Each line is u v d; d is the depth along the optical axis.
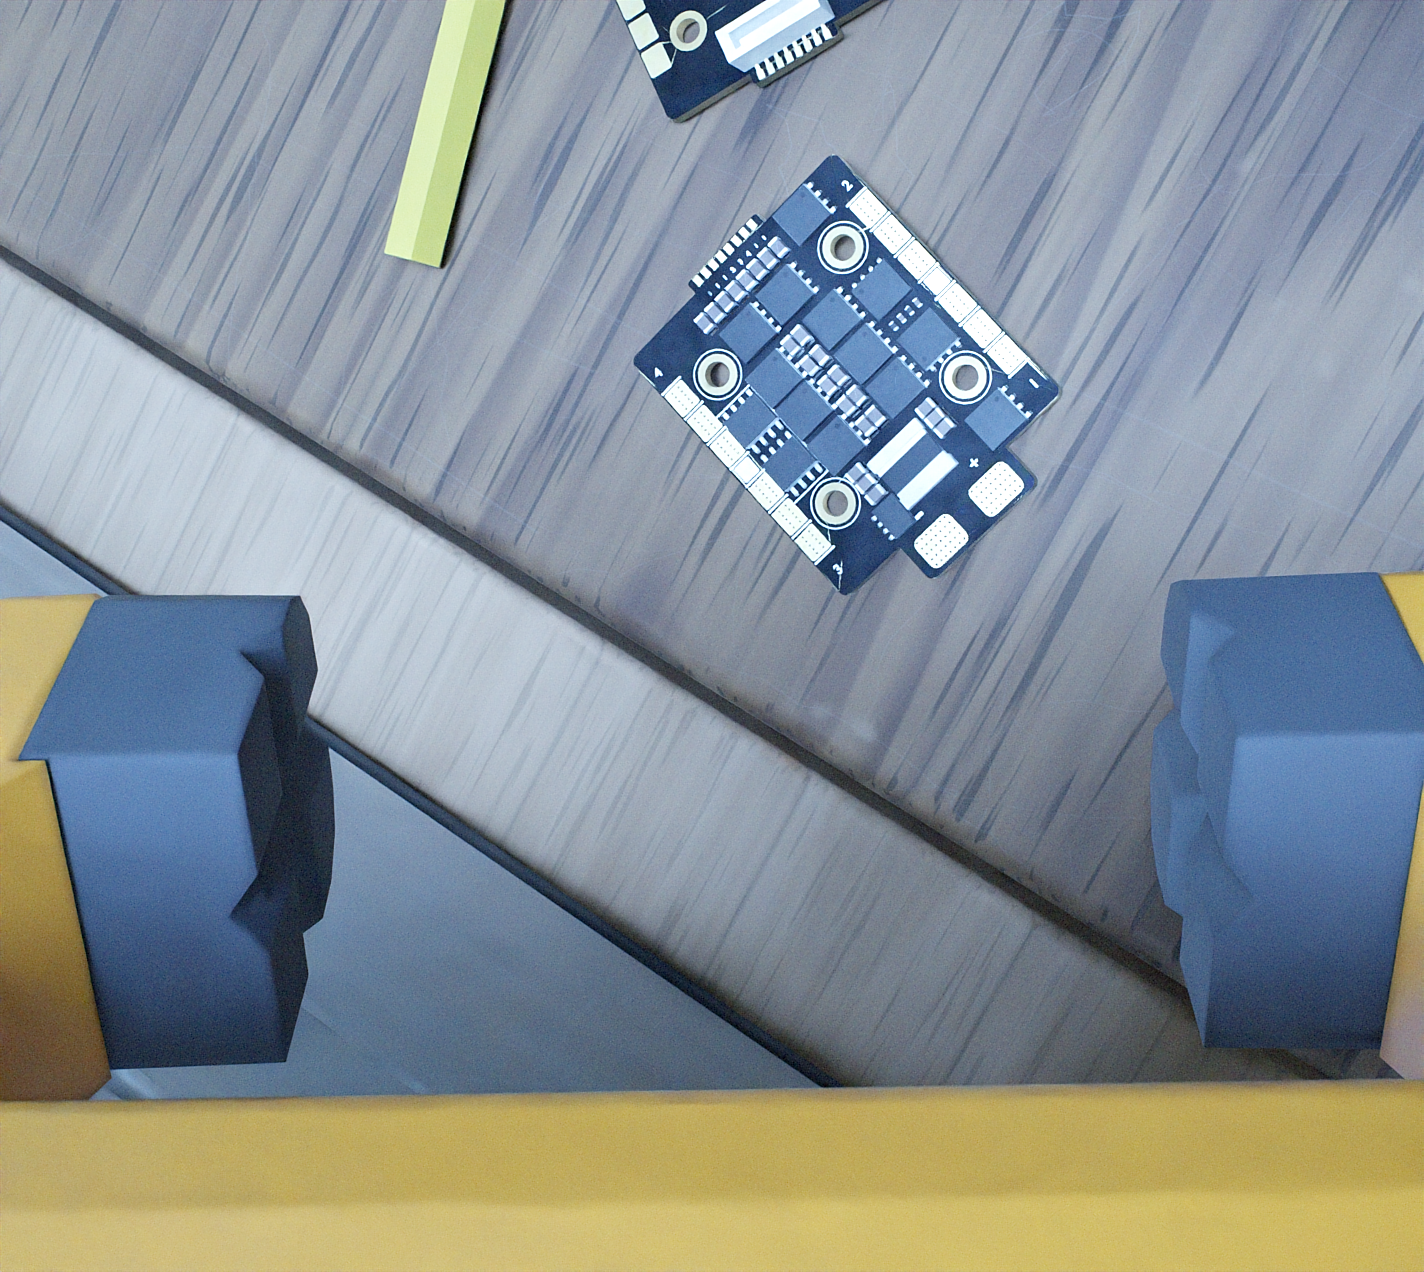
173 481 0.442
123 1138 0.066
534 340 0.273
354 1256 0.061
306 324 0.287
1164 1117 0.066
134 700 0.103
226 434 0.438
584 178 0.271
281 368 0.288
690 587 0.264
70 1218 0.062
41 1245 0.061
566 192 0.272
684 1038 0.361
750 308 0.254
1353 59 0.235
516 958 0.358
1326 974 0.105
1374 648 0.104
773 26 0.257
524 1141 0.065
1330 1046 0.107
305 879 0.115
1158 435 0.242
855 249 0.257
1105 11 0.246
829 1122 0.066
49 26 0.304
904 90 0.255
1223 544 0.239
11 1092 0.101
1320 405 0.235
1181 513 0.241
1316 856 0.102
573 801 0.405
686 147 0.266
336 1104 0.067
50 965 0.102
